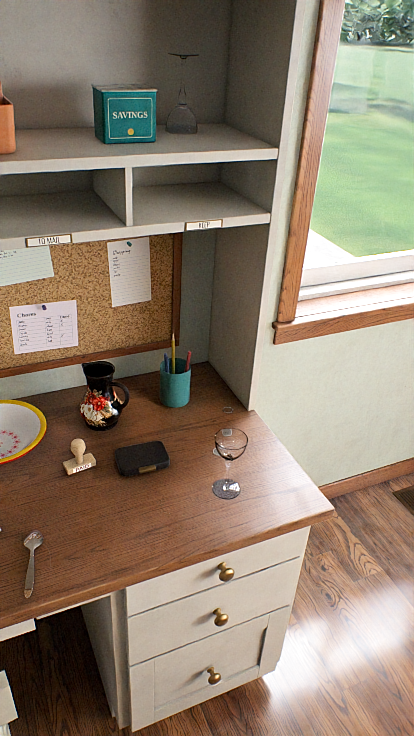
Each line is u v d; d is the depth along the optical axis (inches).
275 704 61.19
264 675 63.77
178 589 45.04
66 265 49.79
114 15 41.30
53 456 48.64
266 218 44.64
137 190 47.85
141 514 43.75
